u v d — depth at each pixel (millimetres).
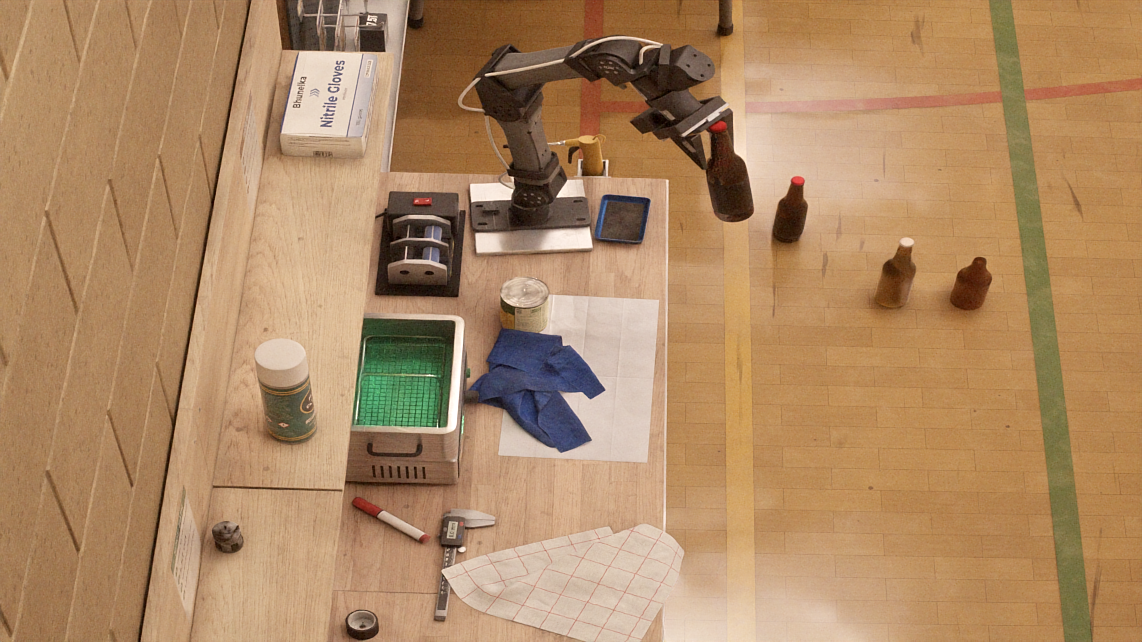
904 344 5038
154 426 2984
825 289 5135
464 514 3753
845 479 4803
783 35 5657
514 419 3874
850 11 5717
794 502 4764
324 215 3688
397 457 3702
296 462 3376
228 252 3418
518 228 4137
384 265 4088
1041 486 4798
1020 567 4667
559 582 3670
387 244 4120
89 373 2555
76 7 2396
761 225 5254
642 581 3678
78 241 2468
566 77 3739
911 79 5567
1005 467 4829
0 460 2153
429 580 3677
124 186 2712
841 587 4631
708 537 4705
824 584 4635
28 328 2250
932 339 5049
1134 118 5497
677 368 4985
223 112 3465
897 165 5382
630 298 4061
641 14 5695
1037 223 5272
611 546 3715
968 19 5708
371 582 3672
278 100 3851
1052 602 4613
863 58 5610
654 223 4175
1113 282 5163
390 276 4039
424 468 3732
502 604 3646
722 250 5204
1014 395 4952
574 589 3666
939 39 5659
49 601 2381
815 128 5454
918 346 5035
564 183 4073
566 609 3644
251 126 3595
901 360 5009
